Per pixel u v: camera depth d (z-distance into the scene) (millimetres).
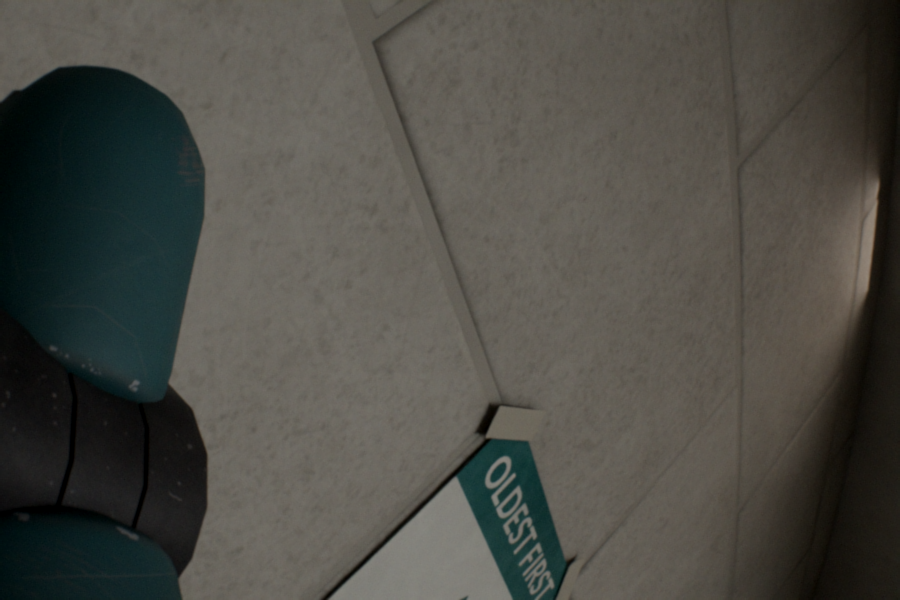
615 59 414
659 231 508
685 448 680
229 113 283
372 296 366
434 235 379
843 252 778
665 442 643
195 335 310
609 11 396
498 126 376
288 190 314
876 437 1103
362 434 397
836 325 852
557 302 462
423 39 327
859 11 604
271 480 368
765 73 527
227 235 303
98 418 83
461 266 397
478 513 488
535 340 462
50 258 83
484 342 433
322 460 385
